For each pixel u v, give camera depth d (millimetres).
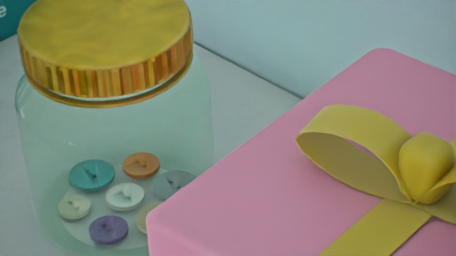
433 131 469
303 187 447
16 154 635
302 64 652
